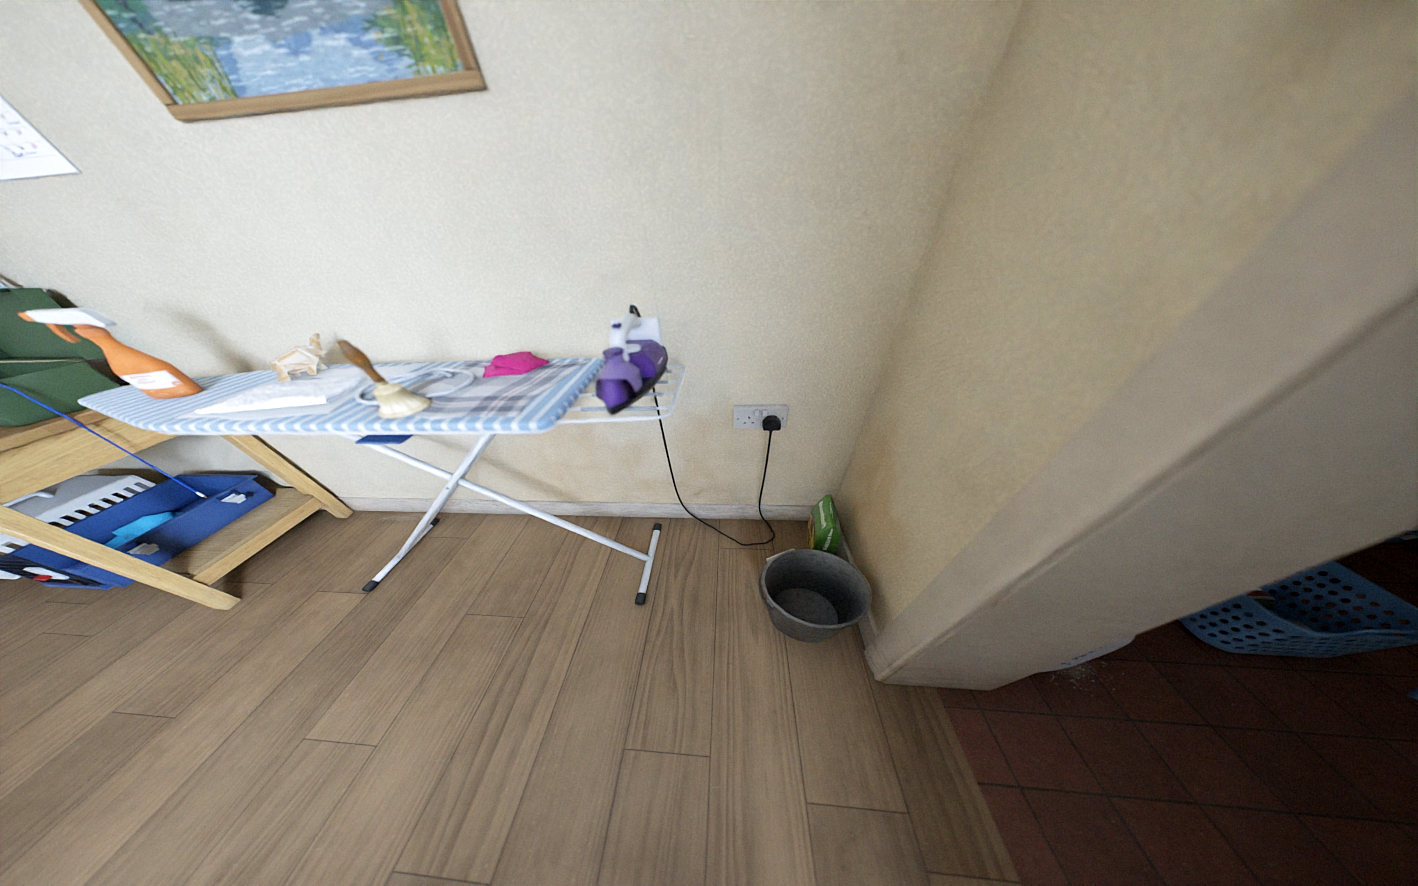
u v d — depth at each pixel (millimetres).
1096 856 649
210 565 1161
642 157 634
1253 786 714
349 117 624
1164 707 831
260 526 1292
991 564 505
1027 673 753
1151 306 331
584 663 987
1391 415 251
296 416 658
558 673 969
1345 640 794
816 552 1014
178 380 764
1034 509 432
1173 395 298
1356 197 210
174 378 759
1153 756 760
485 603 1165
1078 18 402
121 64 596
